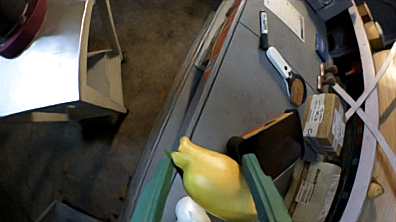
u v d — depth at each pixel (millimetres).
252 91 328
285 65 356
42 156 758
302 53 422
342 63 1930
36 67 177
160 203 94
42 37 177
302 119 401
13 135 631
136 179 864
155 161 582
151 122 1105
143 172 562
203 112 284
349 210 251
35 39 170
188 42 1227
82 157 900
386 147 213
